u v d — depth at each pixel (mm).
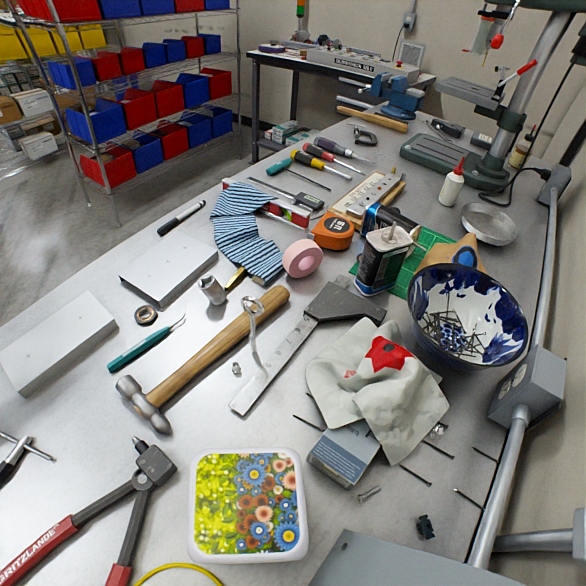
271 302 545
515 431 370
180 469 385
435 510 367
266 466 304
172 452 398
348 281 605
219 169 2630
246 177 843
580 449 328
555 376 370
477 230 702
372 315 547
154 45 1820
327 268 638
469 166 941
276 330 537
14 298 1631
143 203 2272
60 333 472
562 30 634
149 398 422
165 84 2034
